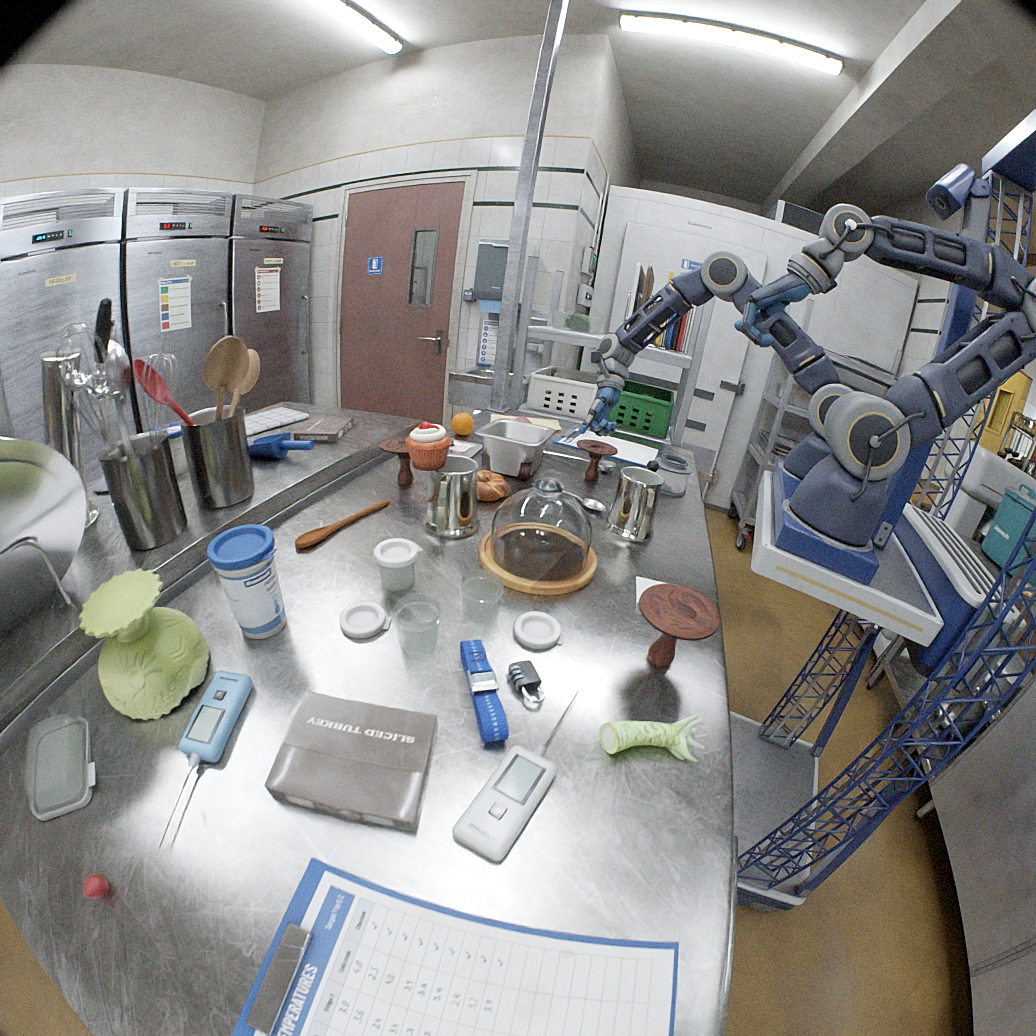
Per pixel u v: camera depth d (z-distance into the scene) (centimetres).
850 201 237.7
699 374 269.9
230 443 57.8
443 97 158.0
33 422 90.4
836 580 50.2
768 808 98.5
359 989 18.3
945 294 158.9
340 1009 16.5
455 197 195.3
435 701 44.0
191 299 154.7
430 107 162.9
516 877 29.2
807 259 39.4
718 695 49.9
